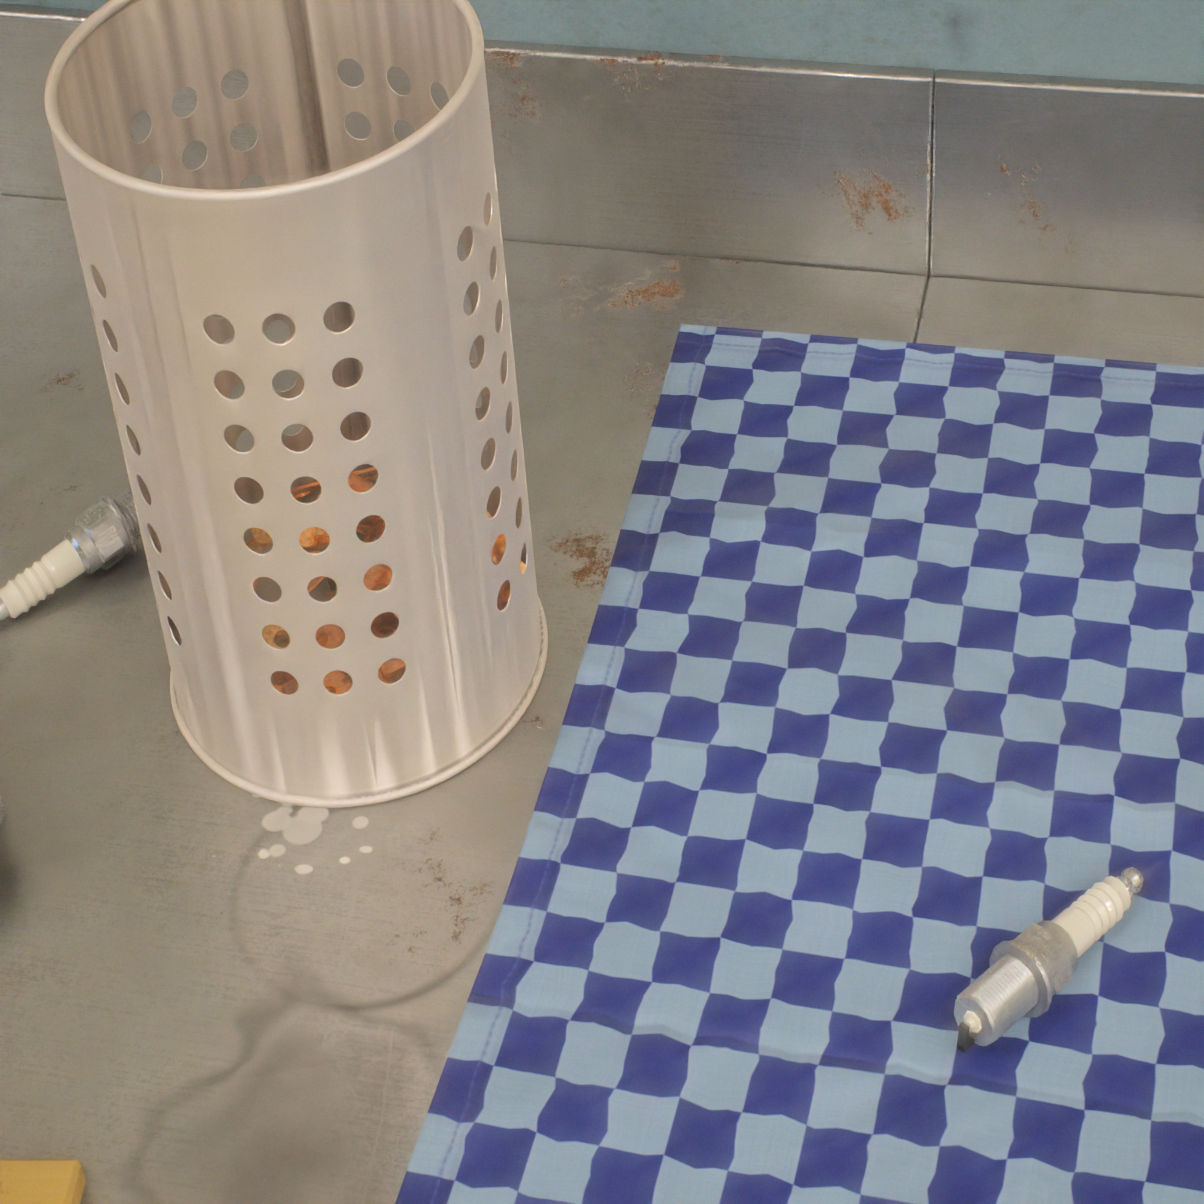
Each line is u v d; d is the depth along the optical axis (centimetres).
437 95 87.2
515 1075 62.9
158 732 73.0
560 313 86.6
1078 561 75.1
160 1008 65.5
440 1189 60.6
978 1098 61.4
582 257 88.9
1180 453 78.6
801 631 73.9
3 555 79.3
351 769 69.5
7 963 67.0
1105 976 63.9
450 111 60.5
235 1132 62.4
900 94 82.8
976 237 85.3
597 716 72.0
